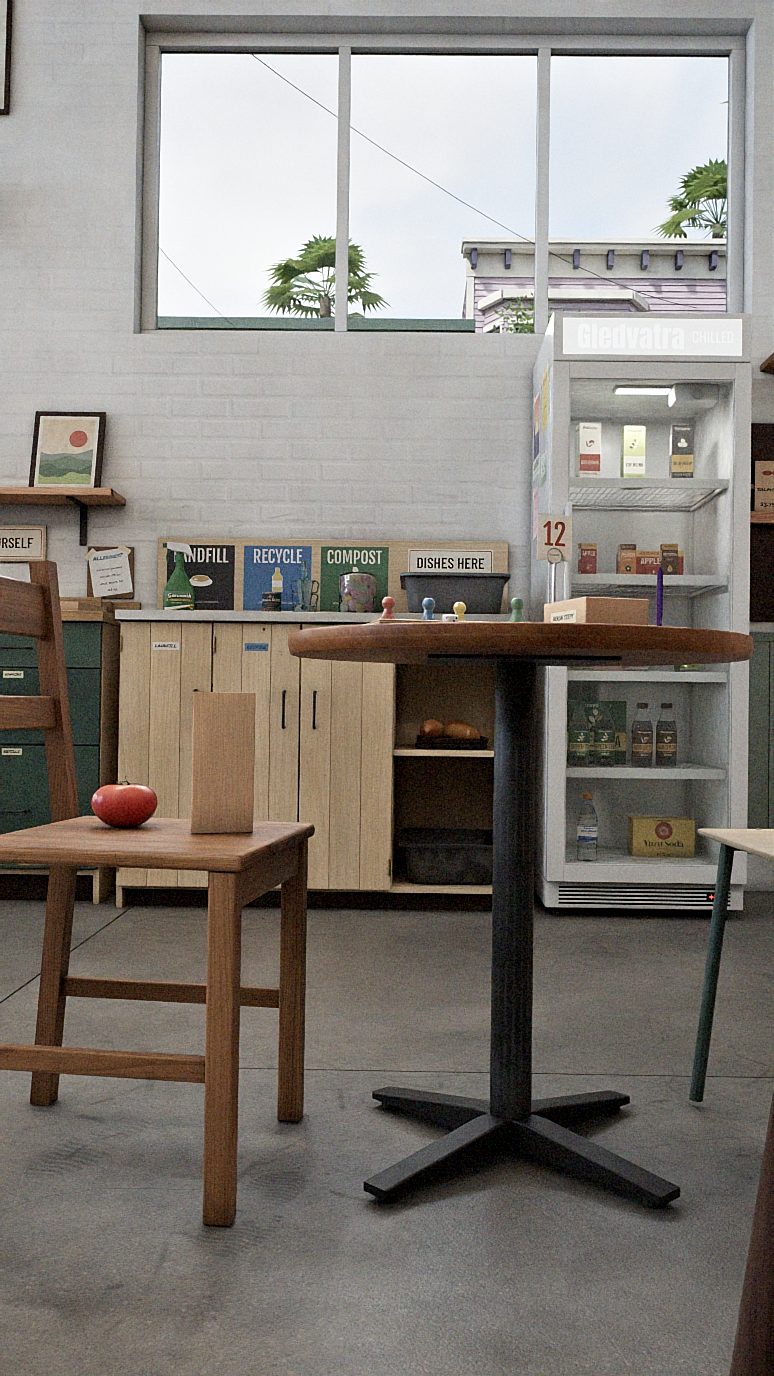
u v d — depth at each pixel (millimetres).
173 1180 1575
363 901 3677
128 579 4175
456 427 4178
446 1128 1782
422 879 3671
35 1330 1196
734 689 3541
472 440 4177
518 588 4168
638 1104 1901
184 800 3619
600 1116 1843
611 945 3164
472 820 4144
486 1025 2357
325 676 3619
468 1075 2038
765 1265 497
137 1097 1902
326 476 4182
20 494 3984
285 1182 1573
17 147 4212
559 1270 1338
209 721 1662
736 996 2623
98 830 1678
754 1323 500
